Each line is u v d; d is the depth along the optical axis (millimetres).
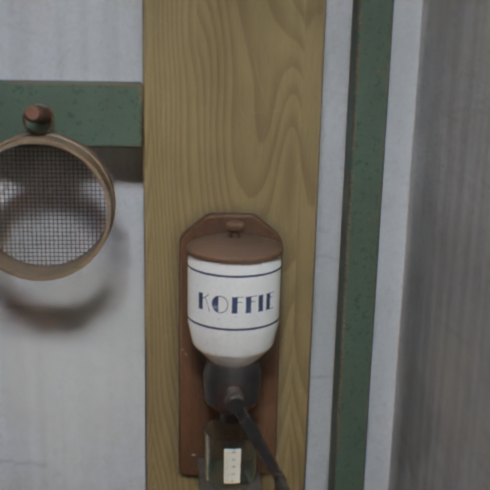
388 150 1256
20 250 1255
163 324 1204
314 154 1158
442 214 1116
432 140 1159
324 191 1264
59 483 1353
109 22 1184
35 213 1125
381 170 1190
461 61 1043
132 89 1120
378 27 1141
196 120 1136
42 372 1305
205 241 1090
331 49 1214
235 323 1068
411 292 1260
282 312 1211
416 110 1236
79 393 1317
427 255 1181
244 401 1099
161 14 1099
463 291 1035
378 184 1195
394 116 1244
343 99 1232
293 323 1217
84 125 1128
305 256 1193
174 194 1159
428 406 1176
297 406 1249
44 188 1235
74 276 1271
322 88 1139
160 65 1115
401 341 1315
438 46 1134
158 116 1131
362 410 1280
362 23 1139
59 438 1334
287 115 1142
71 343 1296
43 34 1182
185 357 1201
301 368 1235
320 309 1310
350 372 1263
